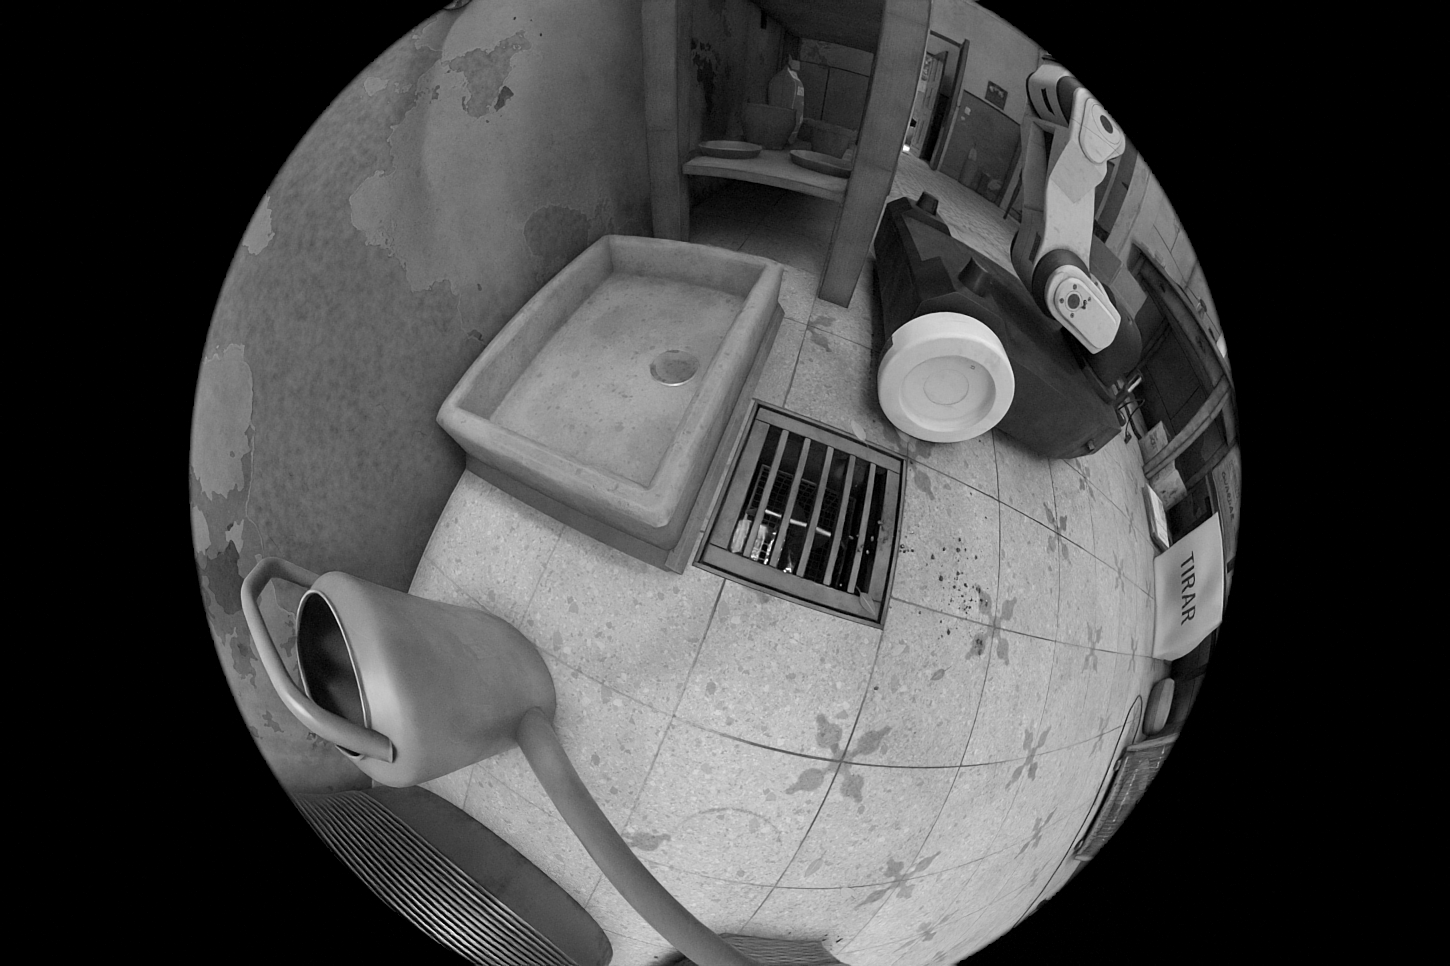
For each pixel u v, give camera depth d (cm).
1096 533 37.7
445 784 19.9
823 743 27.4
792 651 32.1
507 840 17.9
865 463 43.3
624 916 13.9
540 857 17.7
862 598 34.4
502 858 14.3
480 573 33.8
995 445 45.1
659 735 27.7
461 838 13.2
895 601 34.4
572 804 12.6
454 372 32.5
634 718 28.4
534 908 9.0
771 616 33.8
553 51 13.3
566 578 34.5
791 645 32.4
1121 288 40.3
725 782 25.5
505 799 21.3
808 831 22.1
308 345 10.7
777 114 43.0
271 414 7.8
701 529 37.7
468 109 12.3
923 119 236.2
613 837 10.5
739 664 31.5
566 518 36.9
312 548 14.9
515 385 41.6
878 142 27.5
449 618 20.5
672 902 6.2
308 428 13.3
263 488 7.6
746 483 40.6
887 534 38.2
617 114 32.6
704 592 34.7
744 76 54.6
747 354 38.5
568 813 11.9
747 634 32.9
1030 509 39.9
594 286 50.3
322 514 16.4
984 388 32.7
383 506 25.9
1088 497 41.5
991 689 28.2
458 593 32.3
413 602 17.7
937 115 230.2
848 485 40.9
